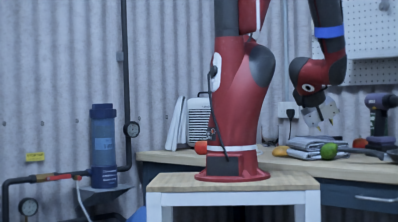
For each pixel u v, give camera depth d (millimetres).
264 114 2962
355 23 2553
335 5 1940
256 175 1740
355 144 2399
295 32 2819
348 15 2576
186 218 2907
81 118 2541
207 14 3001
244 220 3034
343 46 1998
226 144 1715
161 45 2806
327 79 2051
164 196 1644
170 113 2850
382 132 2248
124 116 2689
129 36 2693
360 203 1896
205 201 1638
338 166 1971
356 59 2512
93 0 2586
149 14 2780
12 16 2336
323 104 2201
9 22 2332
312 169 2007
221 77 1737
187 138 2754
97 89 2591
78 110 2538
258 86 1722
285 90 2826
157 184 1678
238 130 1712
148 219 1645
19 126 2358
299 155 2188
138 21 2740
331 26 1957
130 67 2695
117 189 2440
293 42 2838
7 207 2239
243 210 3030
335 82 2047
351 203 1919
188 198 1640
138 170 2731
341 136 2462
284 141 2878
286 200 1628
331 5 1933
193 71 2950
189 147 2869
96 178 2456
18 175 2347
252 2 1676
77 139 2535
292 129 2848
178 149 2770
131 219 2367
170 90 2849
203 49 2997
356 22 2549
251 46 1790
